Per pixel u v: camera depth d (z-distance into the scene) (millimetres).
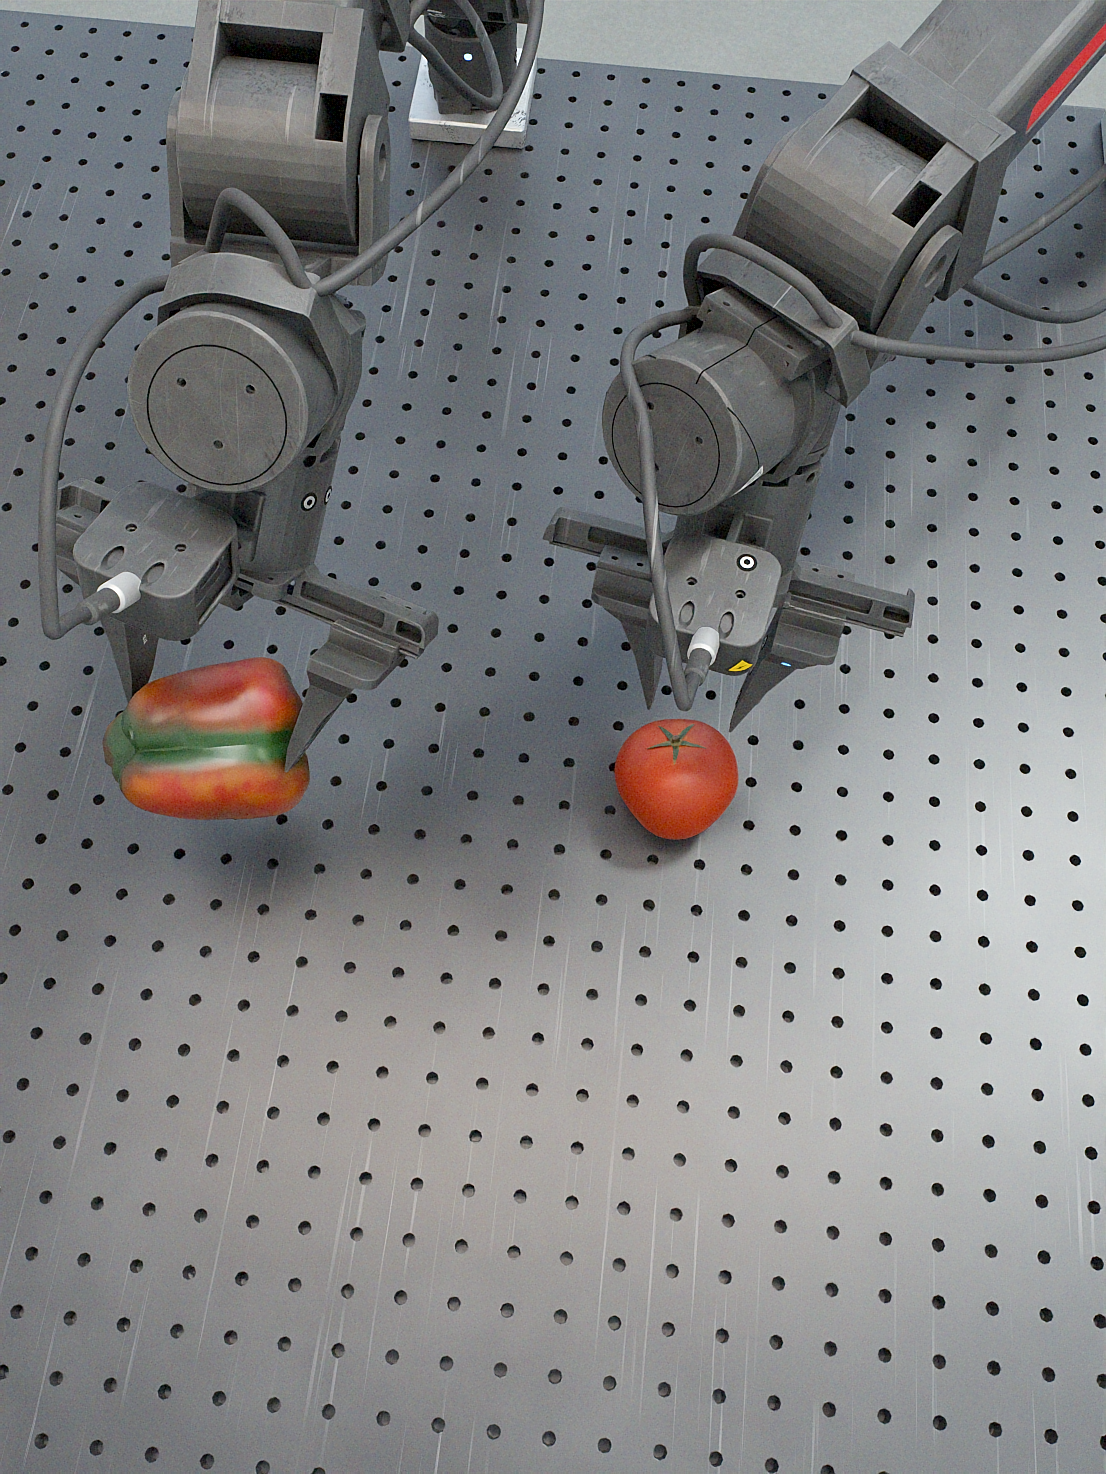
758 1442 606
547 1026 681
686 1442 605
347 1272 632
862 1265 637
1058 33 491
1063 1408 613
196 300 450
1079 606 787
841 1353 621
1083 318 644
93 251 892
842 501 814
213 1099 664
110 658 763
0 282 875
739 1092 669
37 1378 612
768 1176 653
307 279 450
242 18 466
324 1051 674
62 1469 597
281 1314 624
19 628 770
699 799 677
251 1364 616
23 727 745
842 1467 602
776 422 503
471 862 716
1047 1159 658
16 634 769
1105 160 928
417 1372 615
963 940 703
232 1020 680
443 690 758
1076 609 786
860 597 612
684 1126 662
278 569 551
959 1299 631
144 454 821
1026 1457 605
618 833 724
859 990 691
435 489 814
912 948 701
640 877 714
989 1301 631
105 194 907
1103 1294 633
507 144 926
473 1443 604
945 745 749
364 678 549
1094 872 719
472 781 736
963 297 881
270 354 442
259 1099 664
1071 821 731
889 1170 655
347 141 463
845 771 741
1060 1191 652
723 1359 619
